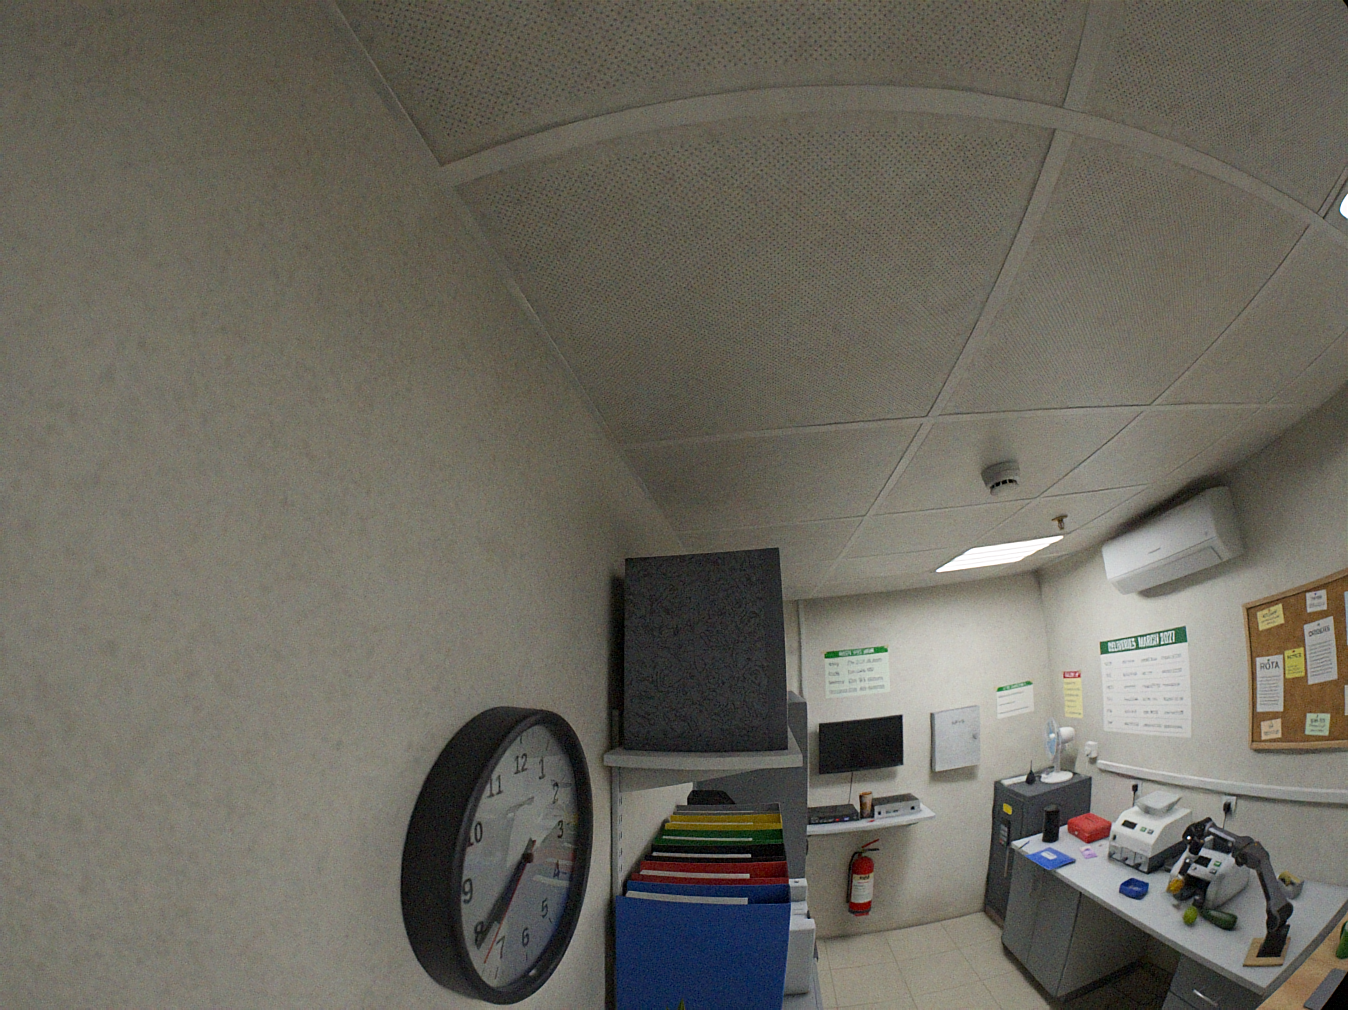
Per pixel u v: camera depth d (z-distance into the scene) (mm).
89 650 98
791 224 423
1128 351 509
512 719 371
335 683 239
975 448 881
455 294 405
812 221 416
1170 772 1018
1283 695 484
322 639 236
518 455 519
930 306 511
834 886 2207
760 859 708
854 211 397
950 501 1203
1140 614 1477
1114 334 483
